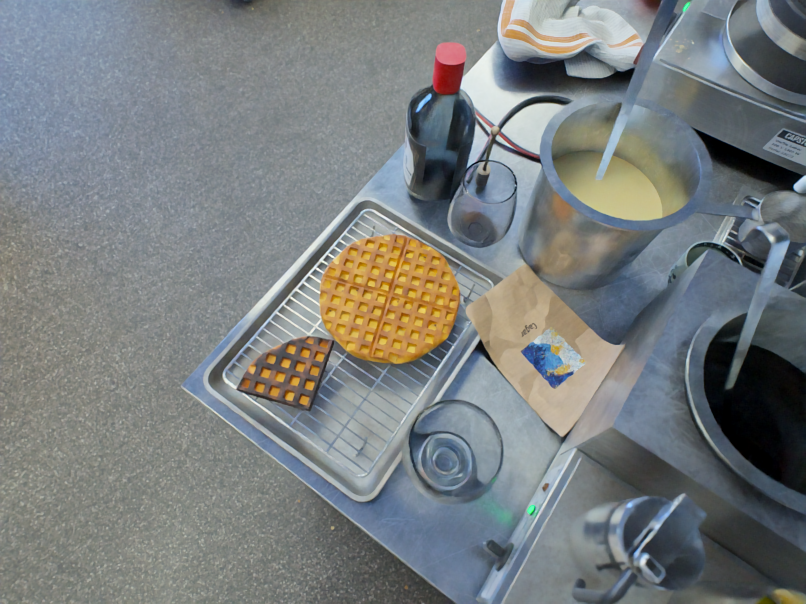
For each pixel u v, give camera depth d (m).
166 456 1.481
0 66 2.033
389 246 0.714
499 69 0.921
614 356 0.669
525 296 0.728
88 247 1.741
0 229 1.756
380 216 0.754
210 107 2.002
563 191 0.598
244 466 1.477
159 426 1.514
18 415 1.515
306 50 2.141
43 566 1.369
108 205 1.810
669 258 0.777
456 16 2.251
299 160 1.917
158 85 2.036
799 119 0.766
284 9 2.231
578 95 0.902
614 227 0.582
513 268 0.761
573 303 0.742
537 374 0.696
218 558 1.382
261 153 1.924
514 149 0.850
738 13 0.847
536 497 0.597
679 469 0.473
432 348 0.662
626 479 0.561
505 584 0.520
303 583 1.365
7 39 2.087
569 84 0.911
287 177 1.885
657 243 0.787
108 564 1.371
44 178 1.844
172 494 1.442
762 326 0.547
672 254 0.780
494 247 0.775
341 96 2.049
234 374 0.682
